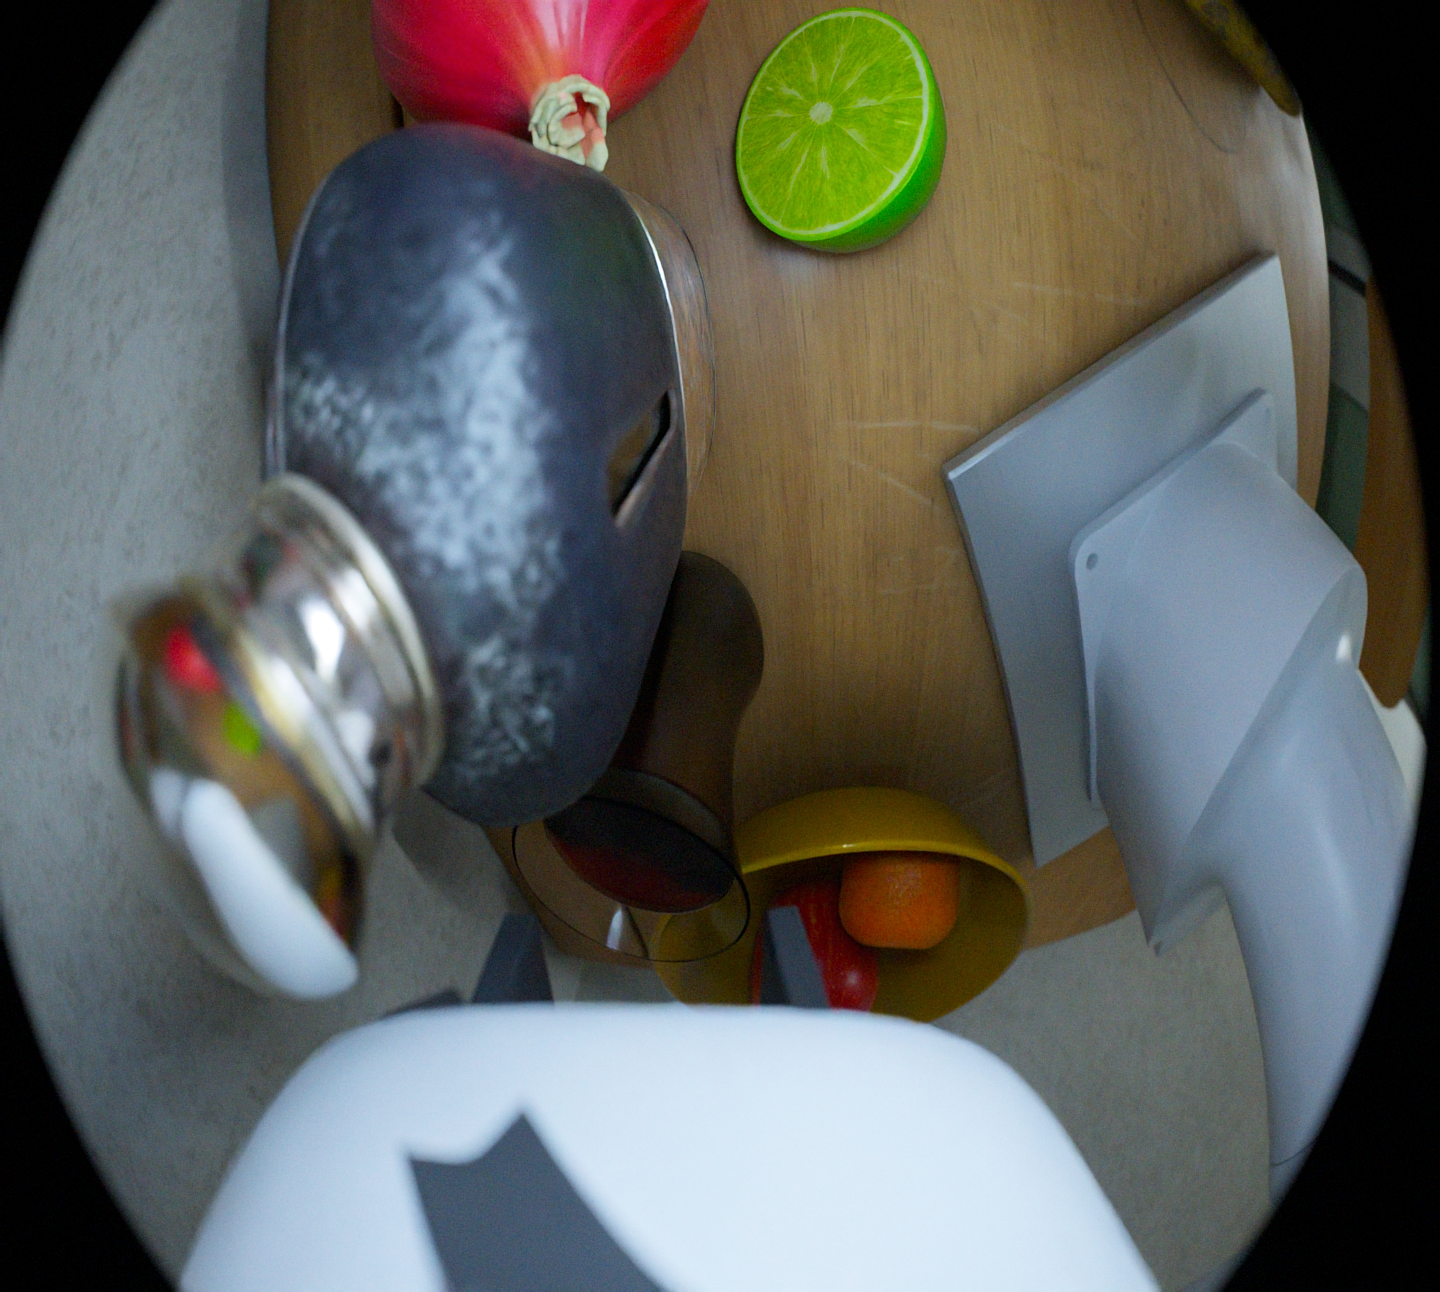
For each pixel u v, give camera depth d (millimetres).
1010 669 143
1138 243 73
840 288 108
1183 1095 125
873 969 185
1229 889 61
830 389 122
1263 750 51
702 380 104
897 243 99
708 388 113
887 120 60
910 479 130
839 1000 172
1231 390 71
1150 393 87
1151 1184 94
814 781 195
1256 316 52
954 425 119
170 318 66
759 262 109
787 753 190
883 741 179
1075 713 147
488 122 58
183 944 70
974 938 189
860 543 143
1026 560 124
